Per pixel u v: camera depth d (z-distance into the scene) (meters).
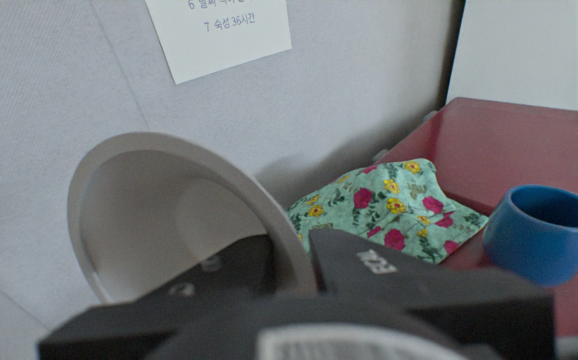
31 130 0.256
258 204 0.095
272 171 0.499
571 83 0.647
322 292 0.083
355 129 0.647
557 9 0.609
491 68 0.744
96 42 0.267
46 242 0.294
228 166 0.093
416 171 0.392
